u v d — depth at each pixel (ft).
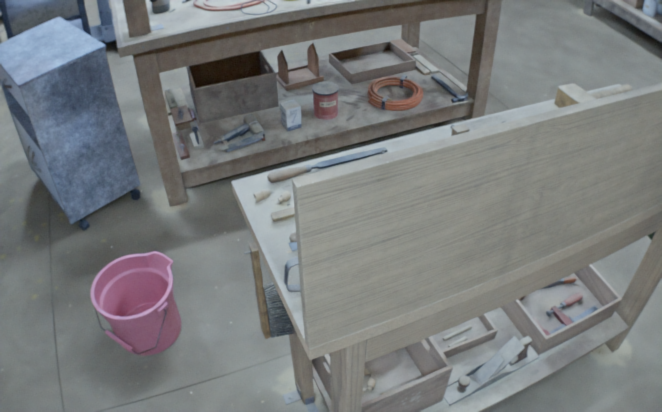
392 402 4.553
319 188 2.253
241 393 5.753
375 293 2.883
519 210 2.967
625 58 12.221
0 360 5.888
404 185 2.449
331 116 8.871
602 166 3.078
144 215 8.000
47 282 6.947
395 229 2.616
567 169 2.926
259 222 3.761
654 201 3.753
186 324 6.476
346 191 2.326
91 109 6.987
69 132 6.885
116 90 11.027
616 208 3.503
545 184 2.921
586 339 5.501
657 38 12.106
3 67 6.457
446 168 2.494
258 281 4.265
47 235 7.668
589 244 3.644
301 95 9.502
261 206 3.887
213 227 7.791
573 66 11.693
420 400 4.796
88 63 6.621
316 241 2.444
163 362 6.043
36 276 7.025
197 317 6.560
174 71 11.564
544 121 2.580
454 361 5.404
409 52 10.605
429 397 4.844
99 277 5.954
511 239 3.121
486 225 2.918
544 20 13.819
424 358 5.100
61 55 6.529
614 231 3.715
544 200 3.017
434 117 9.313
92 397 5.621
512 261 3.290
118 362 6.016
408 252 2.774
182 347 6.214
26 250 7.417
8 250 7.407
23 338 6.192
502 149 2.576
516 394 5.636
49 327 6.358
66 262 7.246
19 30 11.078
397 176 2.395
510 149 2.602
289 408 5.614
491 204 2.817
